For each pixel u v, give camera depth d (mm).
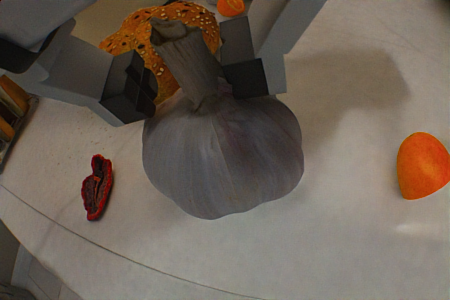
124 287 92
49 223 129
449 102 90
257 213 96
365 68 120
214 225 98
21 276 1155
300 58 139
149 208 112
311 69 131
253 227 93
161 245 100
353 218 82
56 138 185
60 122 199
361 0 166
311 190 94
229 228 96
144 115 70
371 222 79
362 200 84
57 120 205
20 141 228
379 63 119
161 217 107
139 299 87
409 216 74
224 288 82
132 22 139
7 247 1101
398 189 81
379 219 78
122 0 189
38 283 1151
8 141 224
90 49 61
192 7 138
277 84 60
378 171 88
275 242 87
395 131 94
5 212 160
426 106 95
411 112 96
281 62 52
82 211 125
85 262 105
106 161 129
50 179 155
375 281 66
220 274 86
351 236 79
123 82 61
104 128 162
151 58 123
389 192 82
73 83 55
